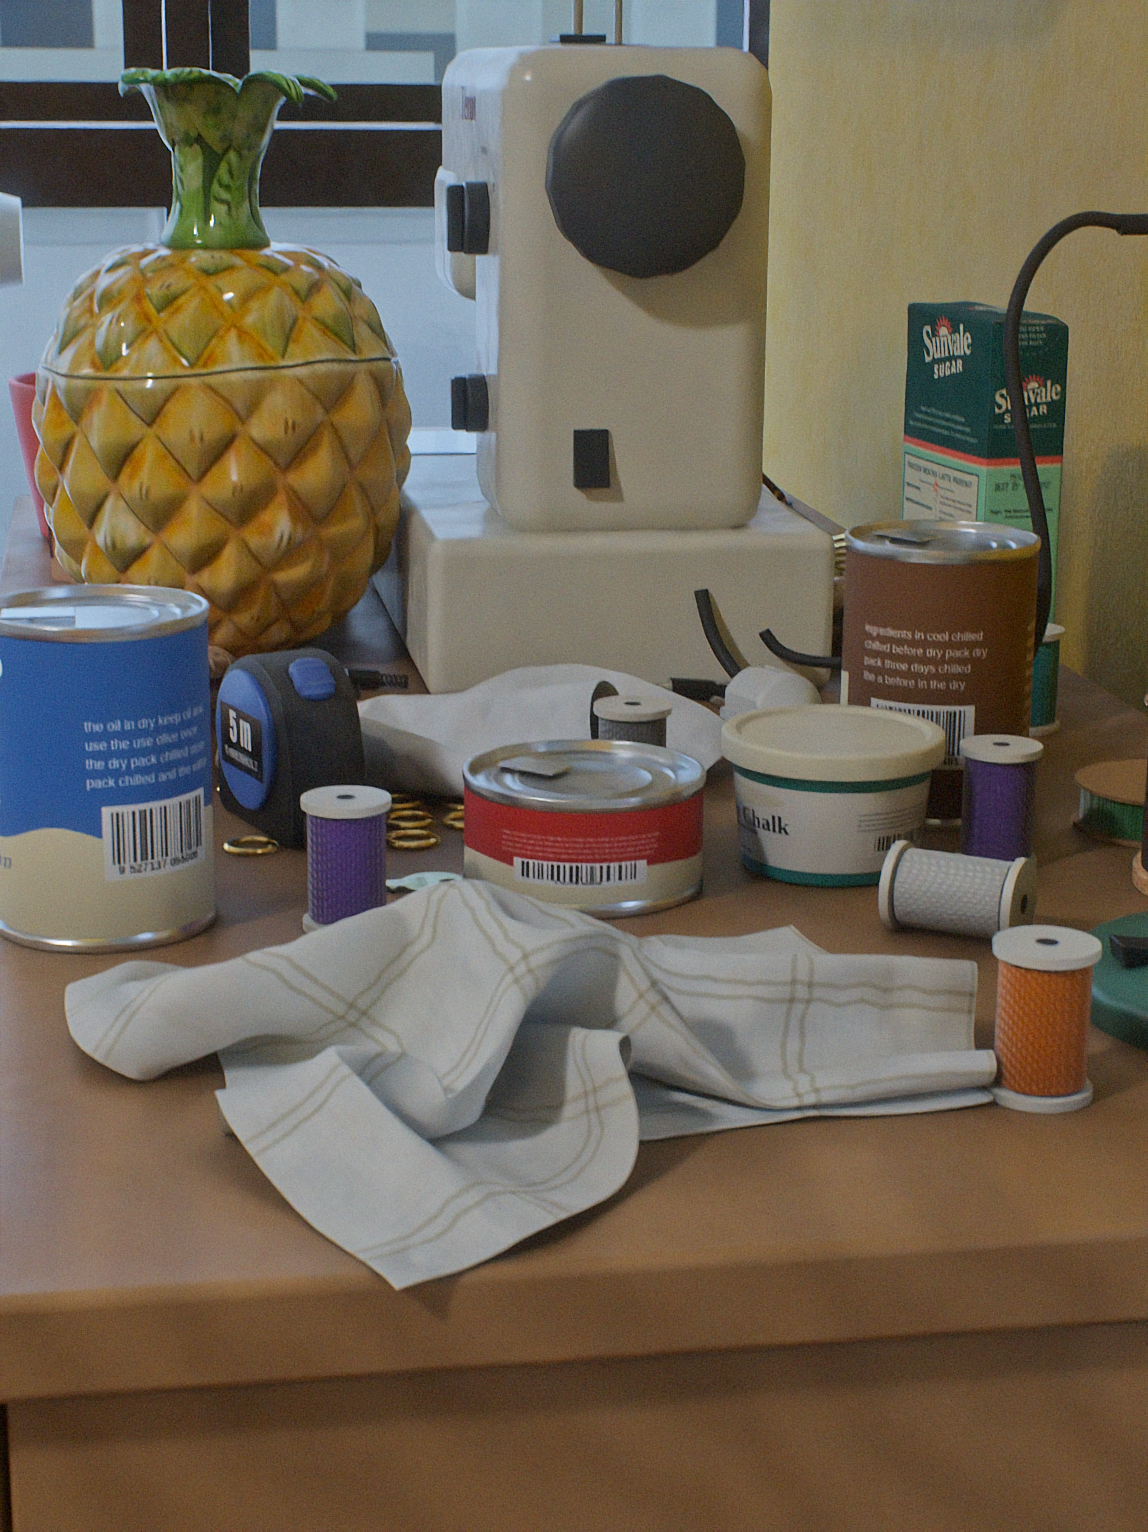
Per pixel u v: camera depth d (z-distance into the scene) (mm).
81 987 829
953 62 1604
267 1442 656
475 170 1369
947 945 885
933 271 1658
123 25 2982
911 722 979
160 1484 654
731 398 1212
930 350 1228
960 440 1203
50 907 868
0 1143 716
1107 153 1362
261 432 1205
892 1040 775
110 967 857
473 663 1214
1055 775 1101
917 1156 713
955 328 1200
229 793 1030
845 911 920
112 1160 705
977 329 1180
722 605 1226
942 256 1639
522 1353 650
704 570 1221
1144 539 1331
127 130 2990
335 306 1229
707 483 1221
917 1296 665
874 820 938
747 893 940
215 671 1154
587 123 1142
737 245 1195
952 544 1028
